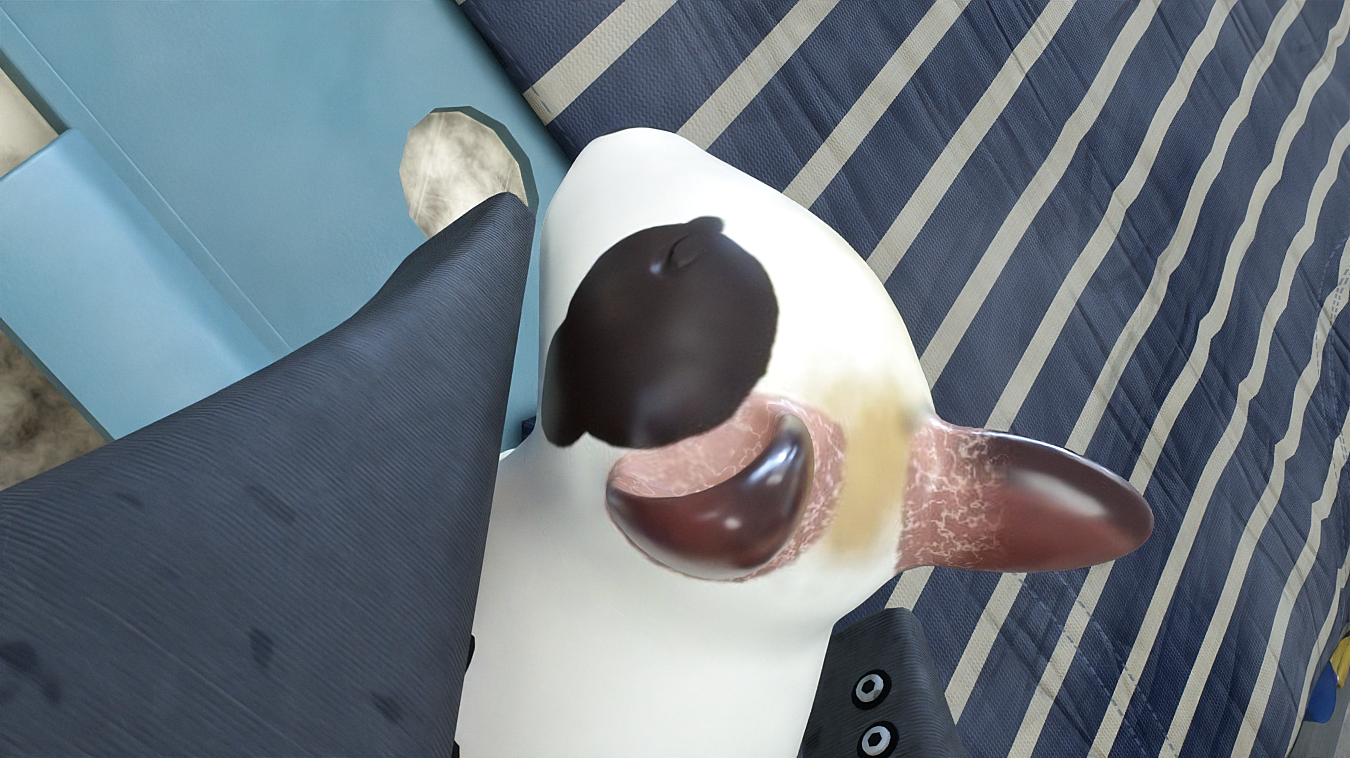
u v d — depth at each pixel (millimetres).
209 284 232
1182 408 436
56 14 223
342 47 258
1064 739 368
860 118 349
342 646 57
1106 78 435
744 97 323
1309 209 521
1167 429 428
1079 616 381
